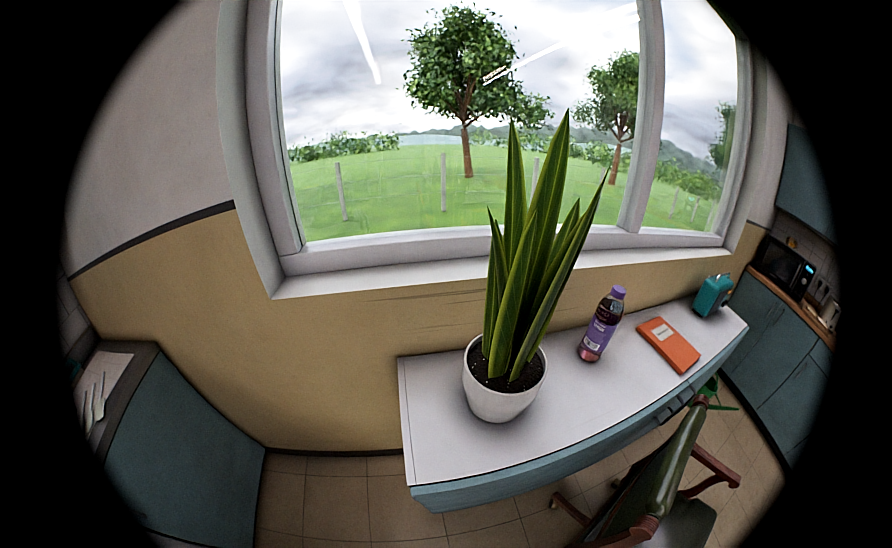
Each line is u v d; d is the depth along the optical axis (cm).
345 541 58.8
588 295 58.0
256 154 33.2
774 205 62.7
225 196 28.6
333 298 44.3
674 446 28.6
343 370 56.6
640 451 85.7
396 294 46.6
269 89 27.3
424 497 32.7
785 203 50.2
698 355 46.3
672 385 42.1
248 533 41.7
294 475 80.9
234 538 33.5
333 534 60.5
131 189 18.7
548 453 35.1
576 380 48.4
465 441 38.5
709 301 56.9
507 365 36.2
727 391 95.5
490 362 34.4
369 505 75.6
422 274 49.4
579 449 35.0
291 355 50.8
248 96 26.2
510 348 33.4
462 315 52.9
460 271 50.4
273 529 54.0
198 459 40.1
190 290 35.1
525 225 24.7
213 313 39.7
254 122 29.6
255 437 76.3
